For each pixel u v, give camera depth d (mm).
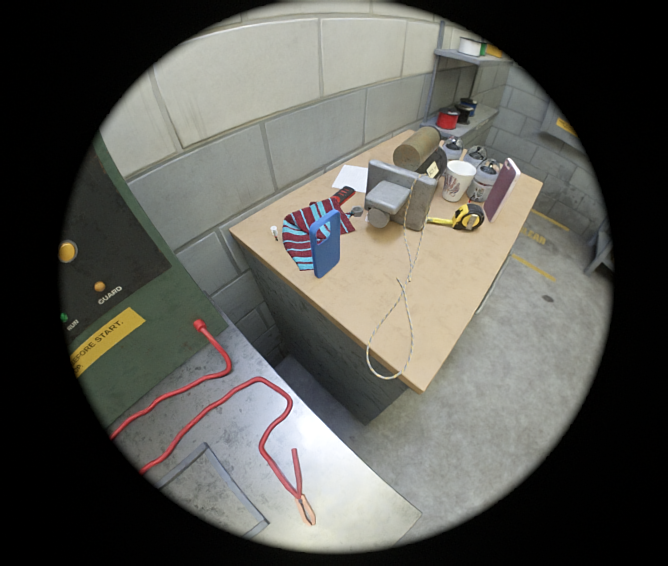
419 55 805
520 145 2055
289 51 482
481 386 1301
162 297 421
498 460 1061
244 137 534
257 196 658
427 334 453
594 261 1675
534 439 1099
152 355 468
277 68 489
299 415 492
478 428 1168
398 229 631
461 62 1053
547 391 1252
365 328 462
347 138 795
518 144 2062
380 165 558
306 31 476
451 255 575
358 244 599
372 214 551
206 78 401
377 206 527
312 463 437
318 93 608
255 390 522
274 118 563
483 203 704
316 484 415
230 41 385
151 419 474
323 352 773
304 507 390
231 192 591
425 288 517
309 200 711
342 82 642
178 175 471
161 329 455
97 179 250
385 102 829
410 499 989
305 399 1283
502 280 1756
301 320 719
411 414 1229
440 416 1216
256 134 552
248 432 470
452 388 1303
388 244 598
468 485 1005
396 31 656
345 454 447
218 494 395
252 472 425
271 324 1094
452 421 1198
